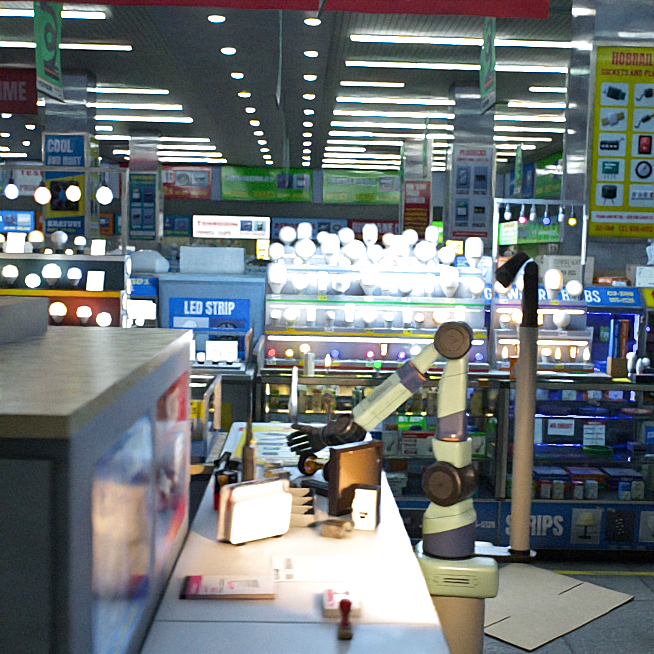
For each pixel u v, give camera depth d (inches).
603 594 172.09
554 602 167.77
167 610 63.83
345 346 195.16
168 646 58.05
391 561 75.17
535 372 94.87
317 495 95.04
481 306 198.80
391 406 97.52
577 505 189.89
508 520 189.75
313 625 61.87
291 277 200.56
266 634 60.23
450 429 95.50
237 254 273.14
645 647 149.87
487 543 100.85
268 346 194.67
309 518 83.85
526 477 95.57
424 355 95.72
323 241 200.20
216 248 272.80
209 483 98.93
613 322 193.79
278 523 80.52
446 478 95.10
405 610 64.88
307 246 199.24
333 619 62.97
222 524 78.40
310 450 104.75
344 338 194.93
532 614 161.87
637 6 356.98
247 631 60.63
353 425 97.94
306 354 187.53
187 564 73.25
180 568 72.29
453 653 95.64
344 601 59.94
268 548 77.69
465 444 95.78
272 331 194.38
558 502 189.74
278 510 80.18
